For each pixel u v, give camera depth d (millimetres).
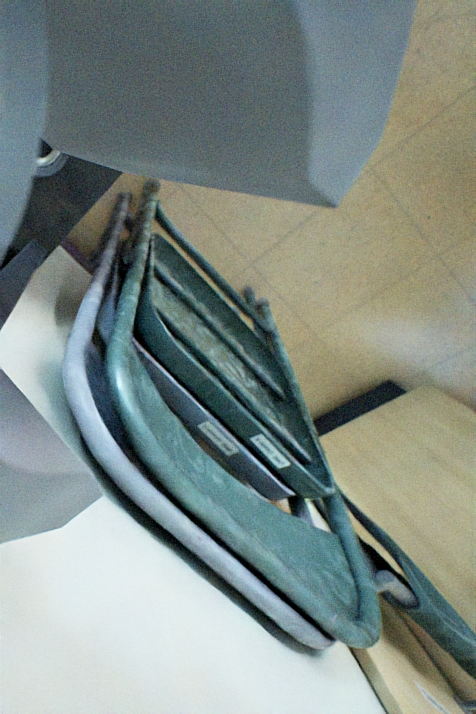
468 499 799
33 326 464
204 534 316
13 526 71
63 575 221
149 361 431
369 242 965
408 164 878
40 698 163
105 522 288
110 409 390
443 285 978
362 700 397
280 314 1091
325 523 992
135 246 565
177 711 212
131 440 312
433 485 861
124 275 626
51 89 76
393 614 716
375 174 898
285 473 477
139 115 66
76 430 357
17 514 68
